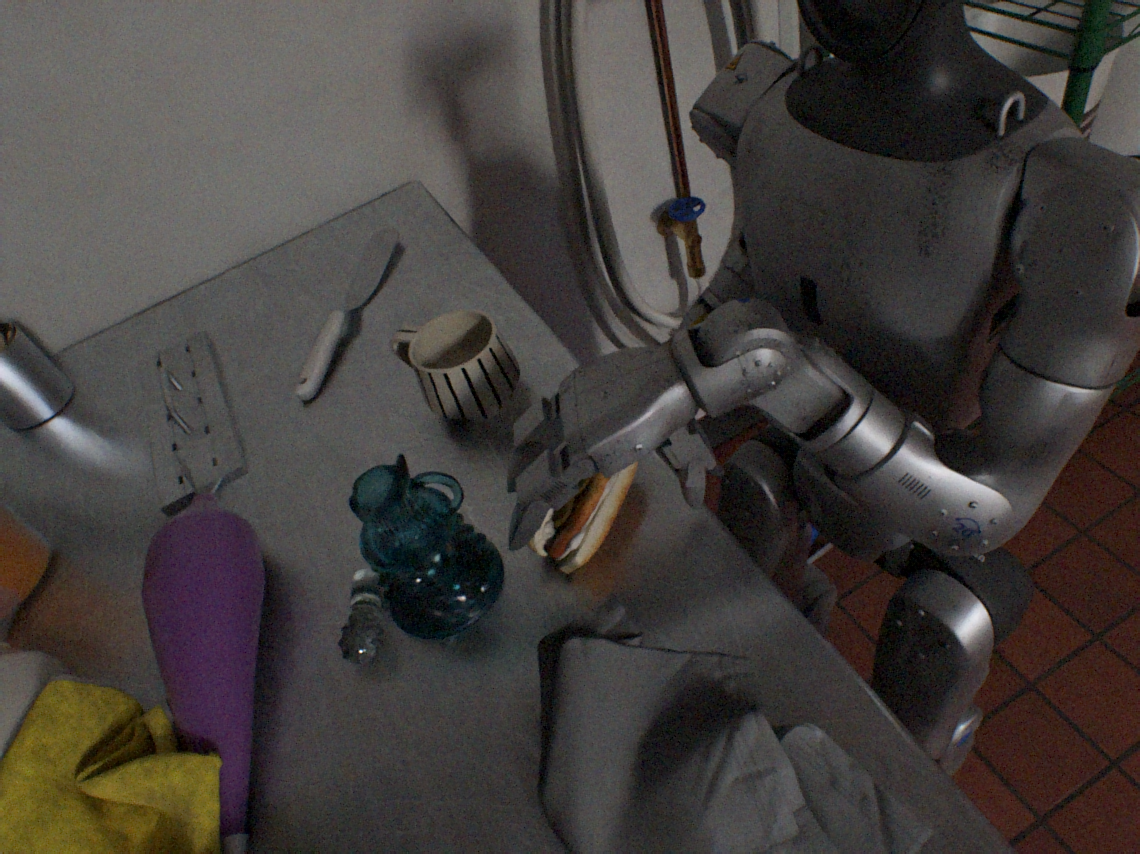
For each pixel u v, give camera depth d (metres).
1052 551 1.437
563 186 1.203
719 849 0.414
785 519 0.856
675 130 1.209
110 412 0.850
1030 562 1.433
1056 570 1.412
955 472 0.490
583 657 0.499
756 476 0.841
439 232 0.945
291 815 0.504
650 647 0.525
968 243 0.441
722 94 0.578
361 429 0.738
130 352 0.923
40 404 0.854
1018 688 1.294
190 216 0.973
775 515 0.848
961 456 0.509
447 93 1.035
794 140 0.508
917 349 0.508
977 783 1.216
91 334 0.998
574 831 0.436
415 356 0.693
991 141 0.434
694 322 0.806
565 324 1.367
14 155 0.851
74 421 0.854
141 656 0.617
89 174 0.895
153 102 0.884
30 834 0.465
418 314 0.842
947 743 0.897
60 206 0.900
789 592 0.995
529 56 1.059
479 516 0.635
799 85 0.521
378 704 0.542
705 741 0.450
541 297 1.307
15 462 0.828
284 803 0.510
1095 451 1.554
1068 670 1.295
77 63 0.831
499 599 0.577
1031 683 1.295
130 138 0.894
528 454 0.550
